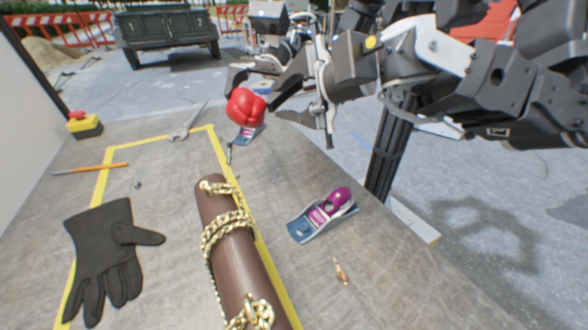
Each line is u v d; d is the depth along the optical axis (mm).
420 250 363
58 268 357
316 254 363
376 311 295
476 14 362
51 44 5513
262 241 385
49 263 365
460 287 315
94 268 346
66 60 5513
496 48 208
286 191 484
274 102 406
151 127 756
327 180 509
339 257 357
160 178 534
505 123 235
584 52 232
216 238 233
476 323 281
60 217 444
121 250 370
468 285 317
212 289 324
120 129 752
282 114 347
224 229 225
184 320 293
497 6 3105
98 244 380
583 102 217
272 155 597
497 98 215
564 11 240
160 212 447
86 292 320
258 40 5996
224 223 240
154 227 417
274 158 586
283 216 428
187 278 338
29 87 618
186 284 331
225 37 8439
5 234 415
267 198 469
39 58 5175
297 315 294
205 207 270
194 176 536
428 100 274
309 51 296
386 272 336
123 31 3820
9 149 489
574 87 251
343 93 268
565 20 238
